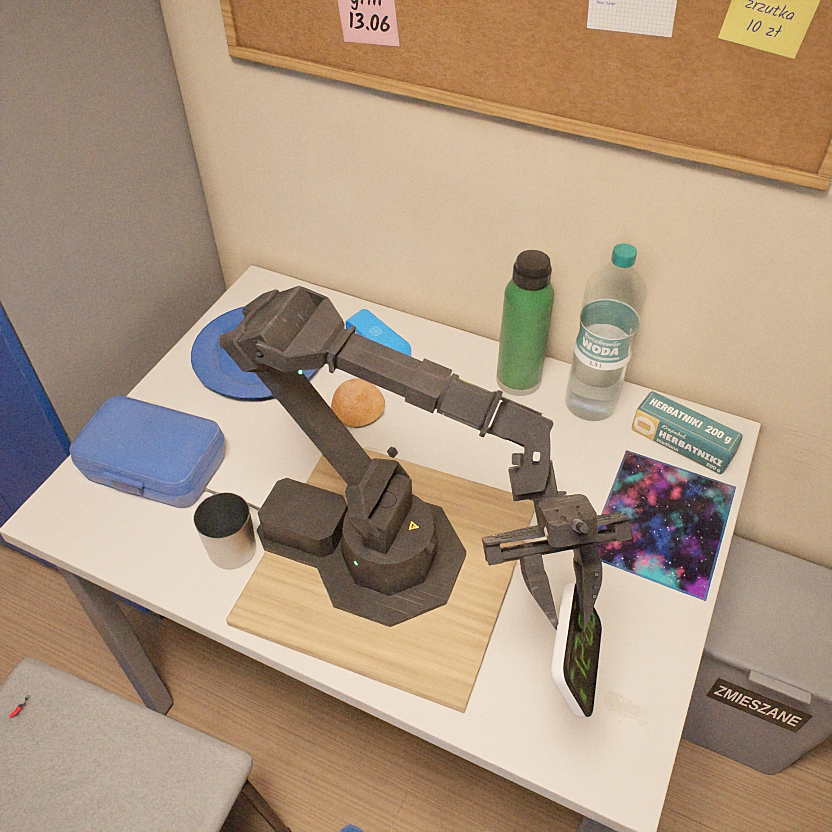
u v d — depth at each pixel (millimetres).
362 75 1215
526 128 1178
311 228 1508
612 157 1151
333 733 1765
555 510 770
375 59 1193
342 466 1021
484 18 1080
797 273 1151
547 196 1241
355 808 1665
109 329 1442
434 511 1219
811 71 955
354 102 1275
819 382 1260
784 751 1586
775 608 1466
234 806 1669
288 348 863
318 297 919
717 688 1518
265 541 1187
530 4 1042
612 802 973
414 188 1341
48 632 1926
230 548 1141
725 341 1283
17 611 1963
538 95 1122
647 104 1065
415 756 1732
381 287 1536
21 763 1266
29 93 1133
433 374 869
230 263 1680
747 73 986
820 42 930
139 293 1485
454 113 1212
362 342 888
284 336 884
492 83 1139
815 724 1459
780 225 1113
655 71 1032
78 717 1313
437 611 1121
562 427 1359
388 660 1075
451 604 1128
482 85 1148
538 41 1070
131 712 1318
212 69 1352
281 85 1314
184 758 1269
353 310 1556
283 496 1184
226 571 1184
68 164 1237
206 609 1145
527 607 1143
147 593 1162
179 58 1366
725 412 1379
